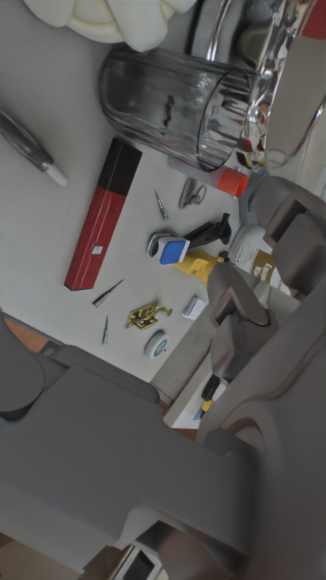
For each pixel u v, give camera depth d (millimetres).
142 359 589
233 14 239
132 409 55
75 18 155
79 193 261
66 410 50
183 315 645
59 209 253
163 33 165
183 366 865
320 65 303
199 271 511
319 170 540
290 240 110
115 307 407
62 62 196
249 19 232
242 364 131
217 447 59
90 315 369
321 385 52
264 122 263
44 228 250
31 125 201
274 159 334
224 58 251
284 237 115
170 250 386
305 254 98
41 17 149
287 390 62
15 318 275
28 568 2233
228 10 241
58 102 207
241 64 245
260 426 59
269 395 64
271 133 290
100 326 401
